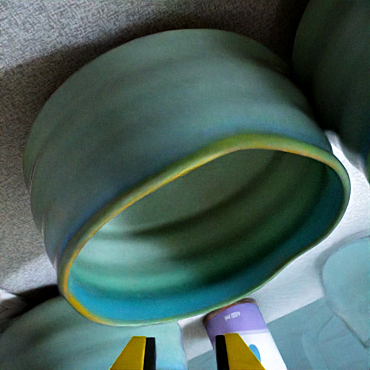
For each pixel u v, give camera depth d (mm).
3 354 308
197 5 200
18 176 241
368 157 183
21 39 186
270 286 455
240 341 106
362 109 178
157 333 312
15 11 177
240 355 101
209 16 206
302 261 435
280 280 452
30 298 332
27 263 299
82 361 284
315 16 189
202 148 152
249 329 435
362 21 170
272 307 500
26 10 178
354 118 183
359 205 387
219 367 100
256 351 423
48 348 289
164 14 198
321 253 435
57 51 195
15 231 272
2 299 317
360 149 188
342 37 177
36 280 317
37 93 207
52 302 303
